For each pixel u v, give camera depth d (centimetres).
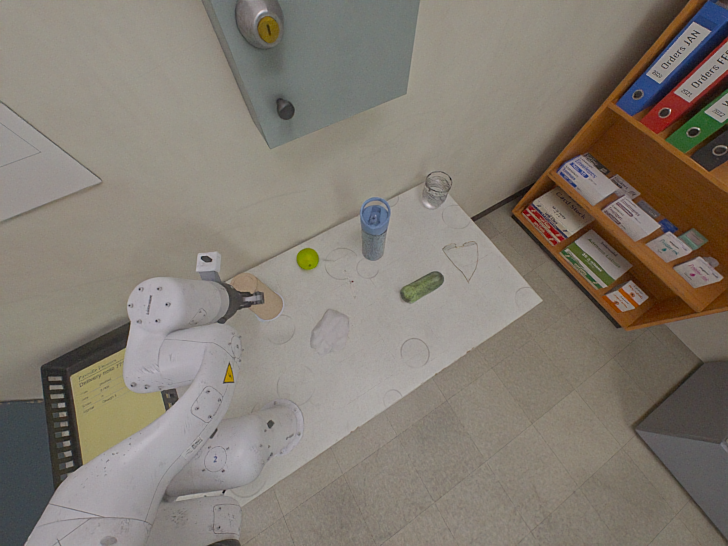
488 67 68.8
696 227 120.7
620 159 133.7
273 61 34.9
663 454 119.5
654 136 97.7
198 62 37.5
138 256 59.1
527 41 68.5
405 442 130.2
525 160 138.2
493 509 119.8
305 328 76.9
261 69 34.9
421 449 129.0
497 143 106.1
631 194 130.6
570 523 117.7
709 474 104.7
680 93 87.2
